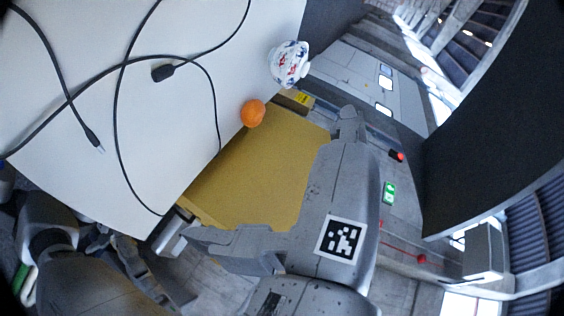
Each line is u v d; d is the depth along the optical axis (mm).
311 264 61
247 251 88
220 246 94
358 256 59
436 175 331
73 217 174
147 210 240
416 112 4049
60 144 80
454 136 314
